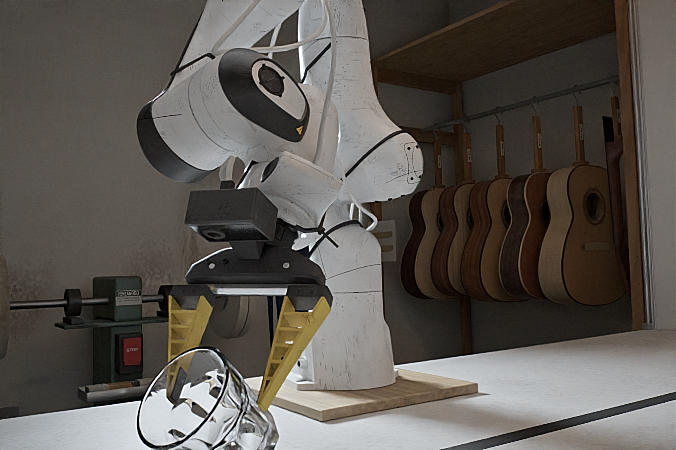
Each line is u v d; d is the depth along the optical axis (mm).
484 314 3194
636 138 1755
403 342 3104
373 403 864
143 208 2445
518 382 1045
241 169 2685
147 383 1960
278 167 585
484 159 3206
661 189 1716
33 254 2219
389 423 804
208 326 2559
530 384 1025
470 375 1121
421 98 3272
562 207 2302
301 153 660
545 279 2278
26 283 2201
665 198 1706
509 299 2611
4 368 2146
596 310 2682
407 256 2910
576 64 2774
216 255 620
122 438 764
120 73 2429
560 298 2278
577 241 2273
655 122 1731
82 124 2339
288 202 619
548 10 2373
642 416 798
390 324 3067
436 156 3018
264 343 2691
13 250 2185
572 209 2272
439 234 2939
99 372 2120
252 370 2652
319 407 837
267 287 594
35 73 2260
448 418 821
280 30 2834
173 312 598
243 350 2636
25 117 2233
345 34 972
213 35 765
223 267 607
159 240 2471
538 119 2559
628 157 1929
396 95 3181
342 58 971
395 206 3131
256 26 782
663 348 1368
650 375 1067
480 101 3232
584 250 2292
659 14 1724
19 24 2241
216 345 2572
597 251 2335
